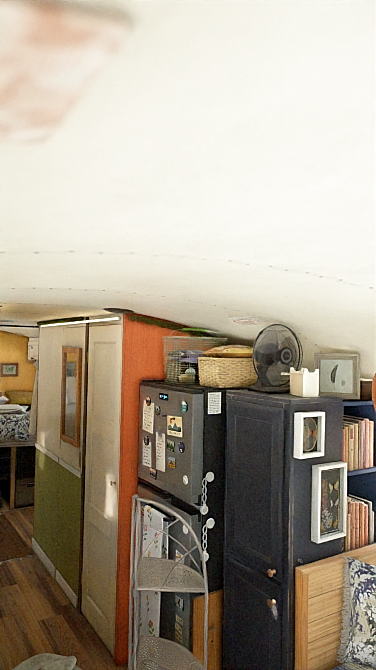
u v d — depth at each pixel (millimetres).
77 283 1576
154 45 251
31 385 6545
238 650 2121
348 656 1935
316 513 1933
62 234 760
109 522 2810
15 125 285
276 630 1912
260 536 2016
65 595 3374
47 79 236
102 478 2940
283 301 1795
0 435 4931
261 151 445
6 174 430
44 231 722
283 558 1915
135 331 2706
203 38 251
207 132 386
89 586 3068
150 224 738
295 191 597
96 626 2929
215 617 2255
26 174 438
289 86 319
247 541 2086
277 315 2100
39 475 4049
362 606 1919
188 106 332
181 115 346
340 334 2148
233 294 1757
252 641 2044
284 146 437
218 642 2263
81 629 2980
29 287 1646
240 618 2115
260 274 1338
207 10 228
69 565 3349
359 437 2140
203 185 543
